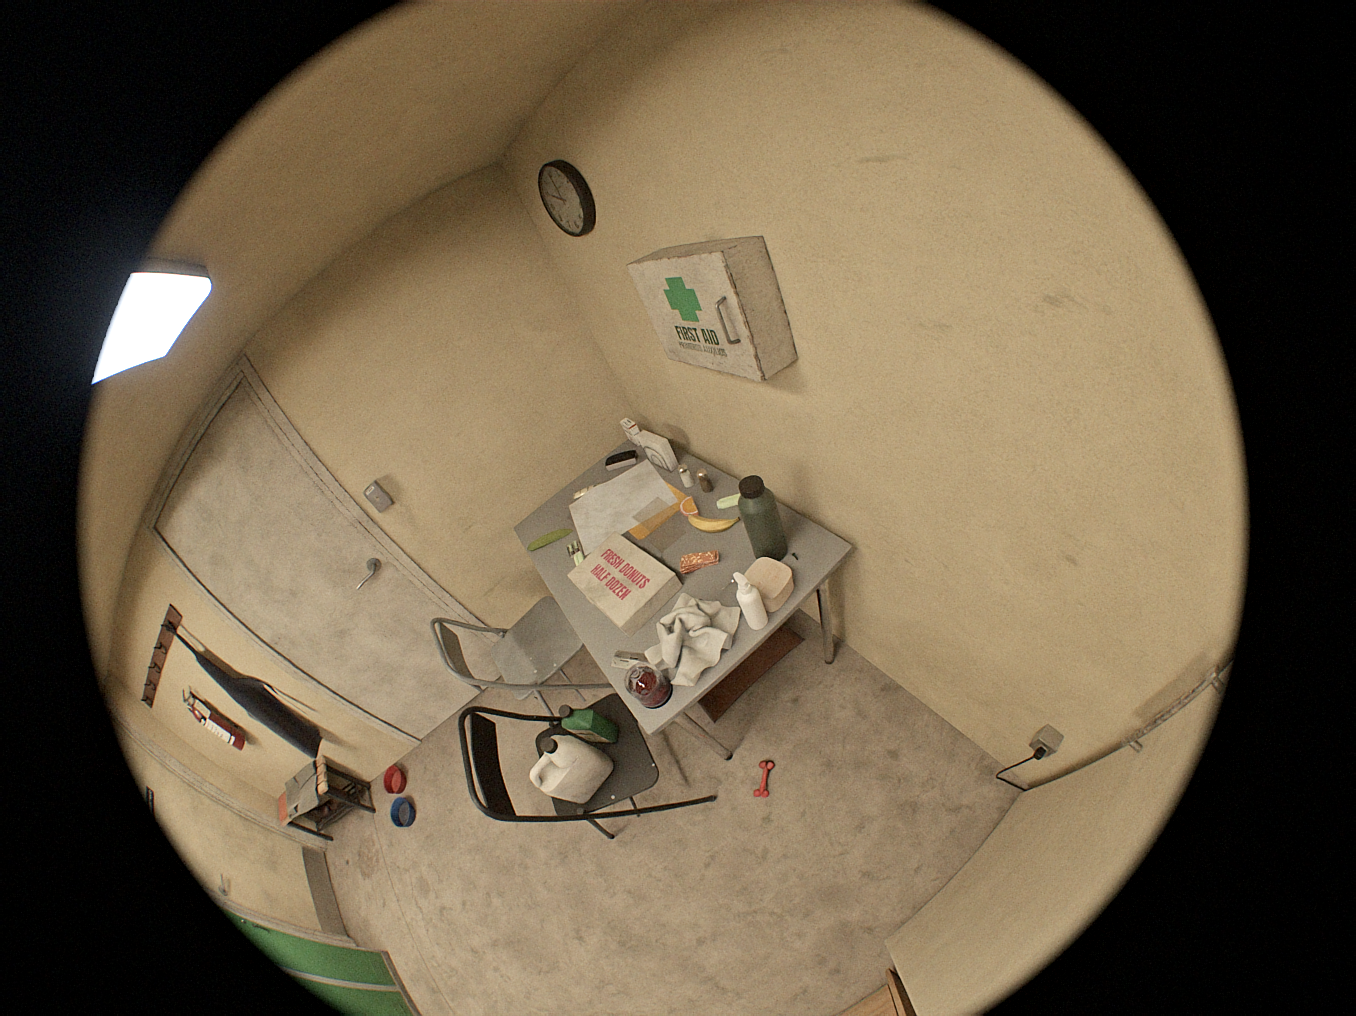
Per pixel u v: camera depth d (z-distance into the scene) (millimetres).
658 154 591
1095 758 455
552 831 1402
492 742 1104
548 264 1338
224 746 1066
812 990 594
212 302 349
